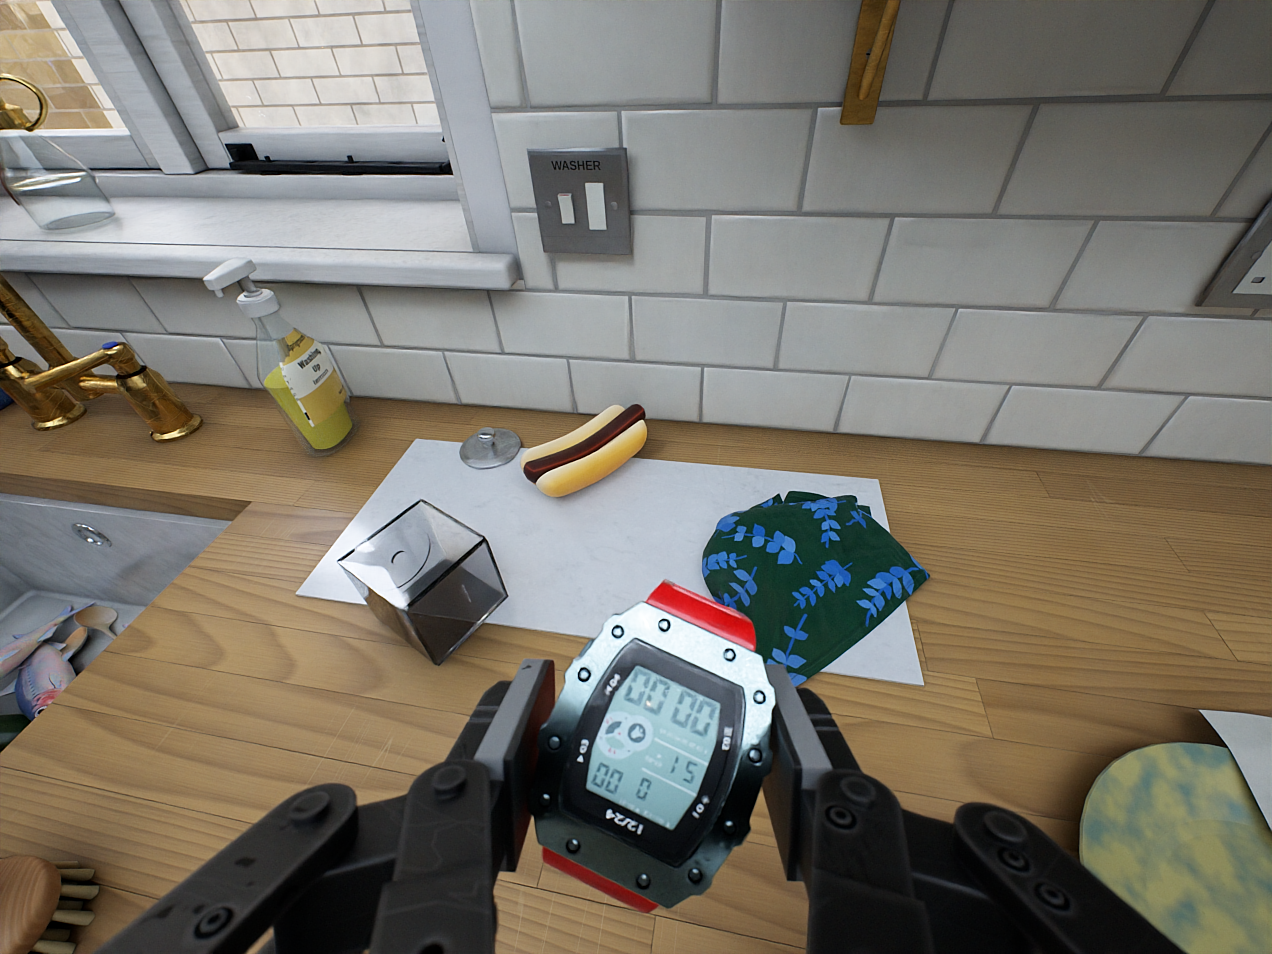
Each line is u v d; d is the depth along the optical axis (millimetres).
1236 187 379
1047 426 533
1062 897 63
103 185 731
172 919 60
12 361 632
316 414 560
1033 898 64
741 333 524
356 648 413
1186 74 344
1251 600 413
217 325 638
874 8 341
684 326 529
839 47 365
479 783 82
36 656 681
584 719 101
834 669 383
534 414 637
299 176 674
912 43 357
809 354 526
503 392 630
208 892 64
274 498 545
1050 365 490
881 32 322
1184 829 300
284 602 448
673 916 286
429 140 637
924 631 405
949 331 487
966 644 396
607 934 282
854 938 54
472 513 514
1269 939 265
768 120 401
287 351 522
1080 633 398
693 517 499
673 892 95
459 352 603
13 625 751
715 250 473
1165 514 482
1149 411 503
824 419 575
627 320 537
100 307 652
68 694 395
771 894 291
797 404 568
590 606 431
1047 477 523
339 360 641
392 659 405
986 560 452
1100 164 383
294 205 669
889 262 454
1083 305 450
